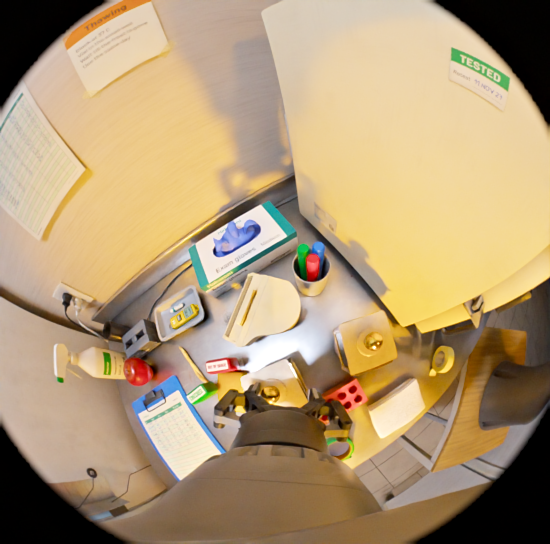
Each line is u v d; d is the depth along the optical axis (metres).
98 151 0.169
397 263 0.217
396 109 0.088
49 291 0.233
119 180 0.236
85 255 0.277
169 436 0.259
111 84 0.095
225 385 0.291
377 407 0.219
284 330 0.269
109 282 0.375
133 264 0.393
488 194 0.056
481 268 0.087
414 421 0.188
